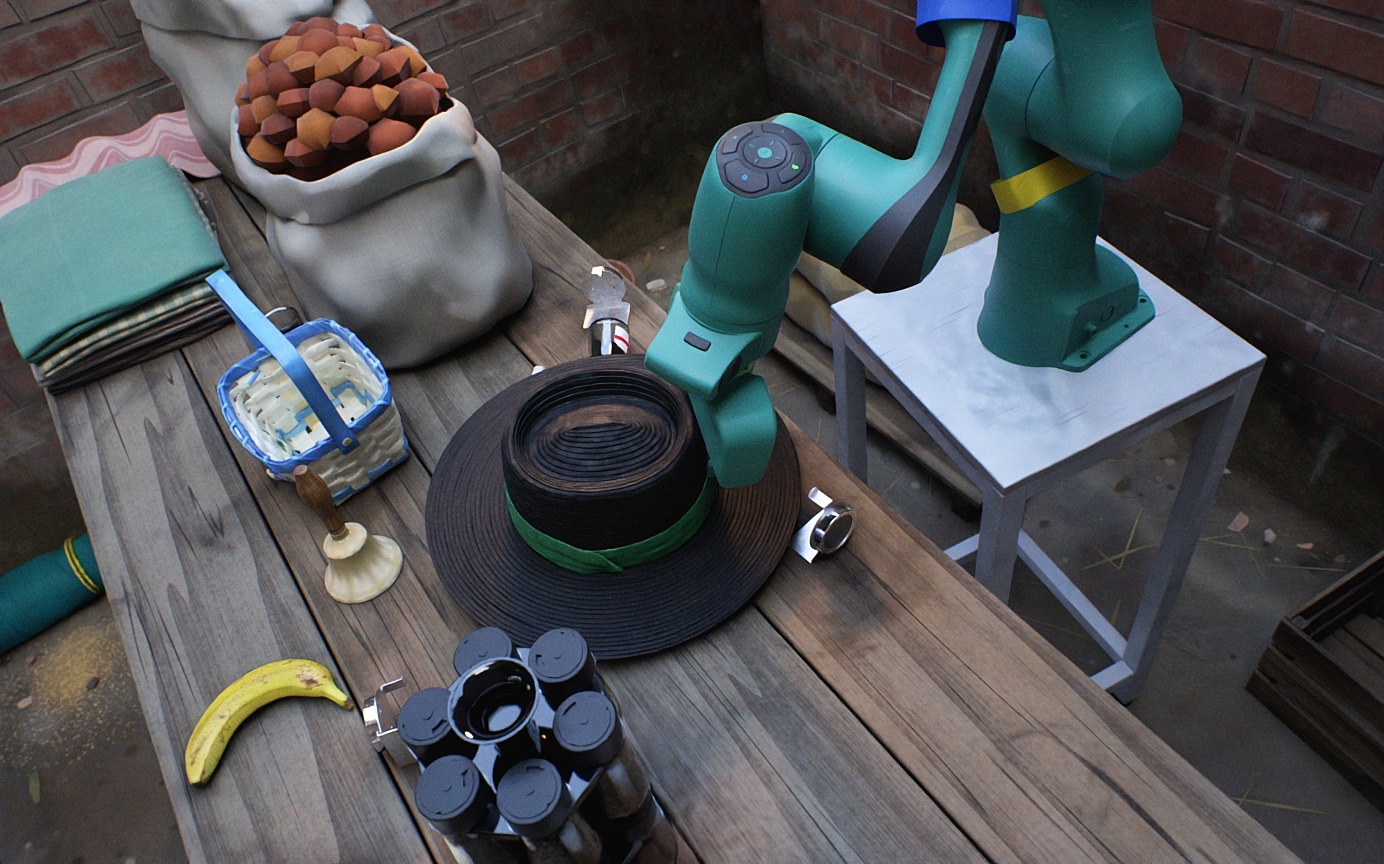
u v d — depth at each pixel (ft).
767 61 9.386
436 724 2.021
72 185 4.864
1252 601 6.343
